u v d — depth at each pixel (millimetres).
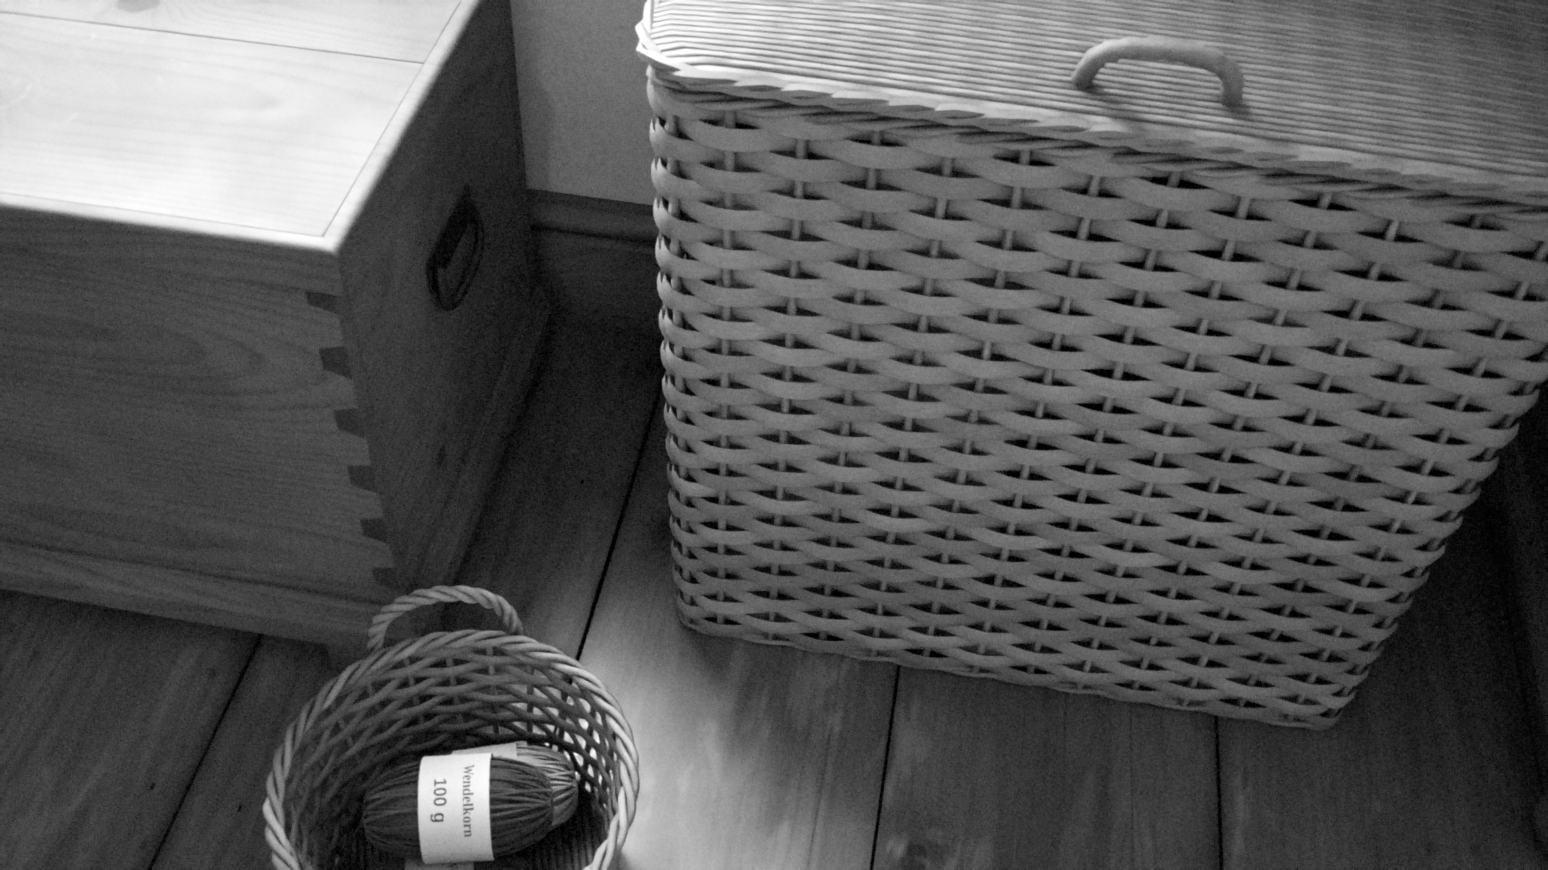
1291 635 1251
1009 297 1024
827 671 1364
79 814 1235
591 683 1171
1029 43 949
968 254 1006
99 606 1377
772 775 1290
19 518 1267
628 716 1323
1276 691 1306
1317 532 1193
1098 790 1292
